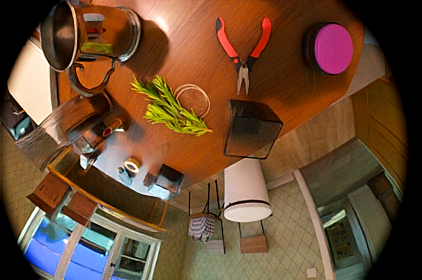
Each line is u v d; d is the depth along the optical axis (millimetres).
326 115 819
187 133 275
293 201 1173
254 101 205
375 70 144
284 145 1132
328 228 4162
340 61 95
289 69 154
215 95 208
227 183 908
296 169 1353
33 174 814
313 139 1018
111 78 195
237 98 206
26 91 167
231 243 1431
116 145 335
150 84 204
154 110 230
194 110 234
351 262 2175
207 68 177
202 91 205
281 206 1256
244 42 141
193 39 147
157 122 245
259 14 108
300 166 1307
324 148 1064
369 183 1299
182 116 239
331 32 75
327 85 151
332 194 1740
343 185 1508
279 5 91
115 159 389
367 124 565
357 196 1514
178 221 2214
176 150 317
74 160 1391
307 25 98
